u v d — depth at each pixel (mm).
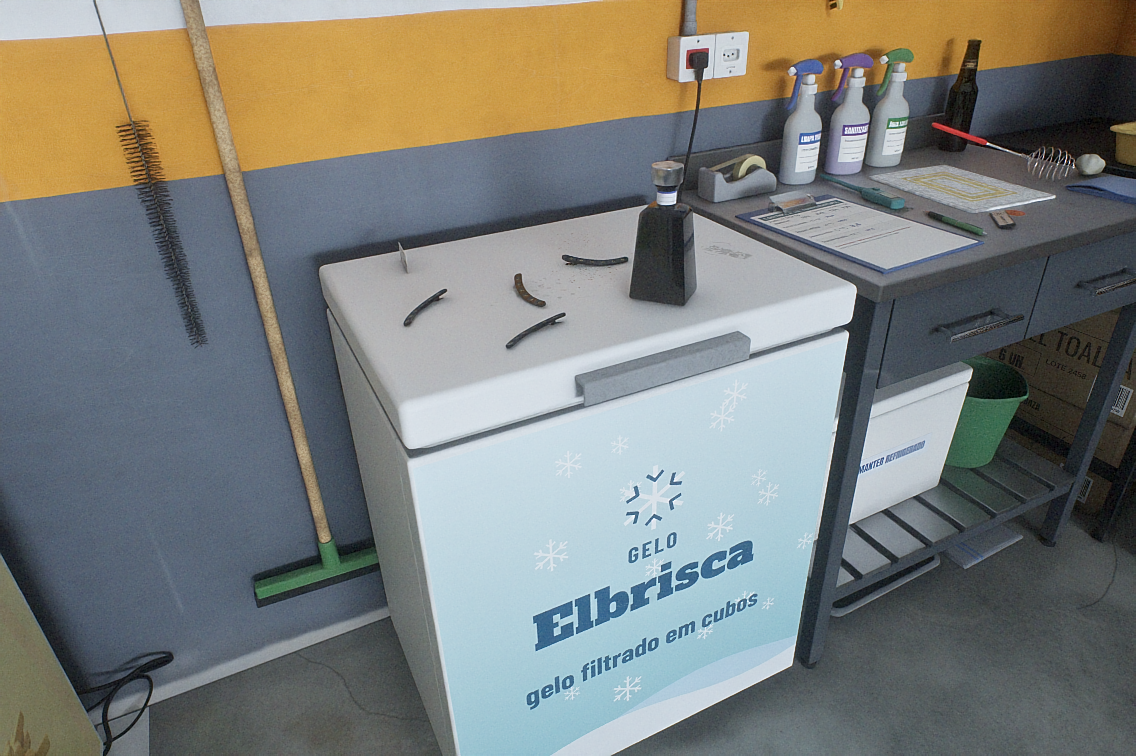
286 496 1420
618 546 1056
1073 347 1810
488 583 973
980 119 1824
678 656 1243
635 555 1081
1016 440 2009
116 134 1051
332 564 1460
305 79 1128
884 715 1413
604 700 1203
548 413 911
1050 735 1366
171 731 1433
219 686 1518
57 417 1177
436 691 1133
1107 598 1643
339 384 1369
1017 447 1778
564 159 1375
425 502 870
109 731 1374
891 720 1403
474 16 1197
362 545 1548
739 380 1019
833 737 1377
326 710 1462
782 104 1541
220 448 1320
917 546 1499
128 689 1448
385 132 1213
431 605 950
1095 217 1282
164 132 1076
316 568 1465
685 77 1363
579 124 1358
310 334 1303
